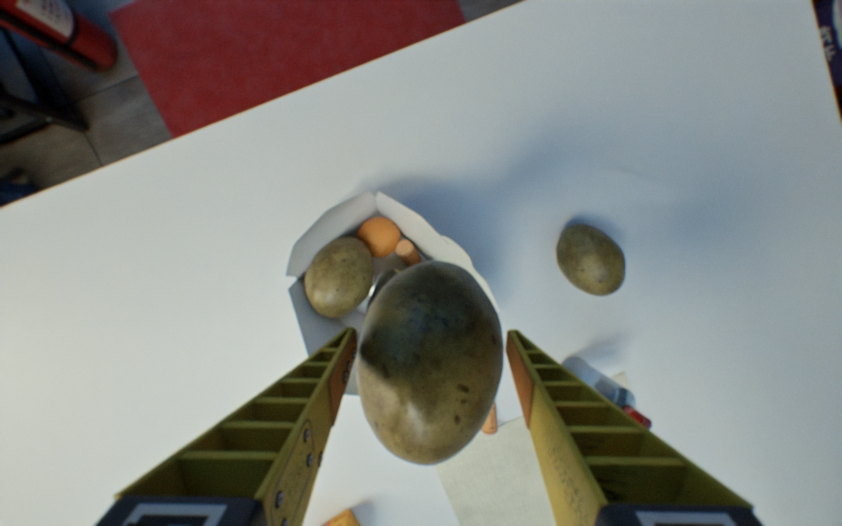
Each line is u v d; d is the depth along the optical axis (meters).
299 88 1.186
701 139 0.504
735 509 0.076
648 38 0.484
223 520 0.074
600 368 0.527
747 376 0.546
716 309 0.531
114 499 0.079
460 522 0.532
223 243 0.470
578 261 0.447
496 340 0.167
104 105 1.155
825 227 0.531
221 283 0.475
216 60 1.158
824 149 0.519
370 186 0.477
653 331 0.527
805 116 0.512
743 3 0.489
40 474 0.482
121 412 0.482
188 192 0.460
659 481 0.091
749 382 0.547
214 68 1.160
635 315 0.523
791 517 0.577
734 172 0.512
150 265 0.466
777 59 0.500
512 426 0.523
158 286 0.469
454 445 0.154
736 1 0.488
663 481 0.091
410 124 0.472
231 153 0.460
